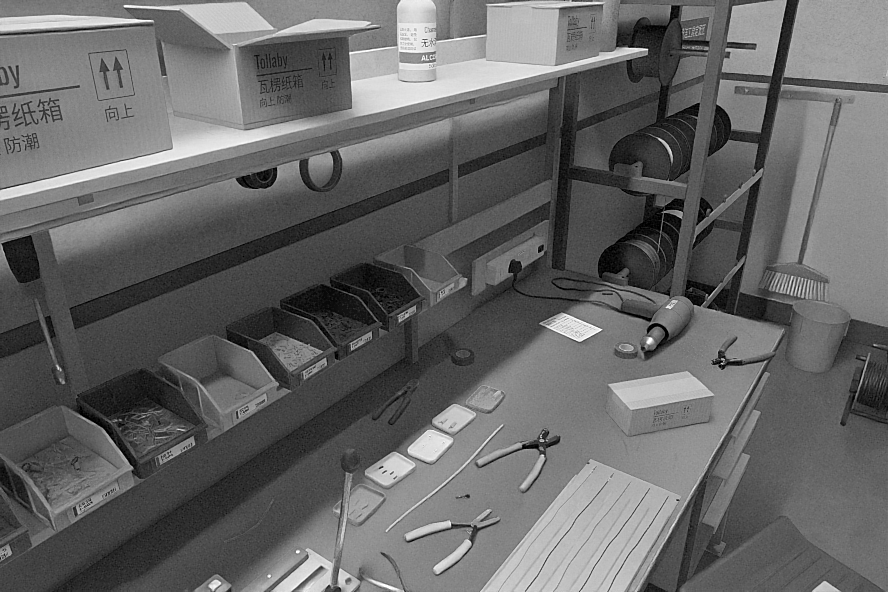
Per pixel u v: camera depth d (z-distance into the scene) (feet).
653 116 9.367
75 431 3.155
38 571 3.532
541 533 3.901
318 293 4.365
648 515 4.030
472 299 6.531
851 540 7.339
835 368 10.510
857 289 10.971
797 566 4.526
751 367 5.545
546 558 3.727
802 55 10.306
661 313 5.884
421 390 5.239
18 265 2.760
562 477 4.342
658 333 5.691
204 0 3.493
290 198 4.311
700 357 5.688
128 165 2.395
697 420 4.839
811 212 10.855
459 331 6.095
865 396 8.982
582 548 3.800
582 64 4.988
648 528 3.929
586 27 5.106
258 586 3.331
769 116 8.369
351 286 4.338
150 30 2.412
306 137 2.973
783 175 11.032
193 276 3.859
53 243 3.177
